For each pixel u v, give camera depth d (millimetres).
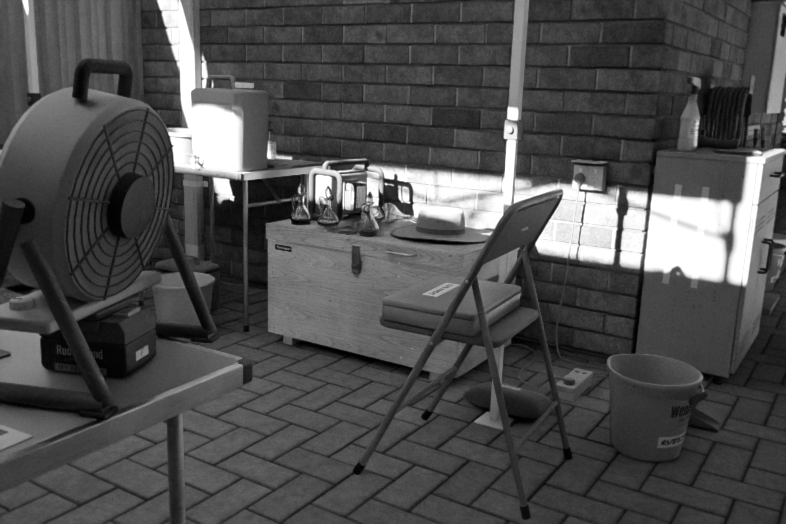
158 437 2328
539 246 3172
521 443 1982
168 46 4126
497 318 2090
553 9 2978
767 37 4207
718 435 2477
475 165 3269
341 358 3063
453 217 2906
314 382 2802
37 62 3771
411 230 3035
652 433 2246
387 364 3011
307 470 2160
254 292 3977
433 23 3272
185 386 916
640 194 2916
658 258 2940
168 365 982
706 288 2863
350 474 2151
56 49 3846
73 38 3915
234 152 3088
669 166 2862
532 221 2057
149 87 4257
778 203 8150
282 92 3767
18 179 806
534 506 2014
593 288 3087
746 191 2735
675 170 2853
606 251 3026
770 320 3796
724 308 2840
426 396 2722
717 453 2352
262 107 3148
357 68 3506
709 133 3517
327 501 2003
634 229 2959
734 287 2810
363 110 3526
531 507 2008
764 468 2267
